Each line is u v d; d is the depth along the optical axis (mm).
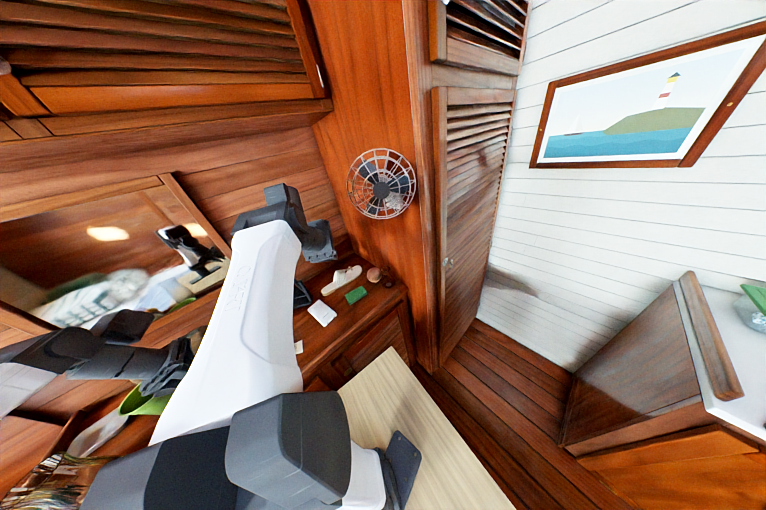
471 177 570
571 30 482
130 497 66
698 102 393
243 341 110
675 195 481
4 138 246
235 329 115
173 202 533
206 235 611
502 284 1094
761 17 315
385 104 400
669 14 375
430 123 382
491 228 892
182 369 365
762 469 306
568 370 1013
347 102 494
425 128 376
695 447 366
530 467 754
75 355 250
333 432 124
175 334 639
